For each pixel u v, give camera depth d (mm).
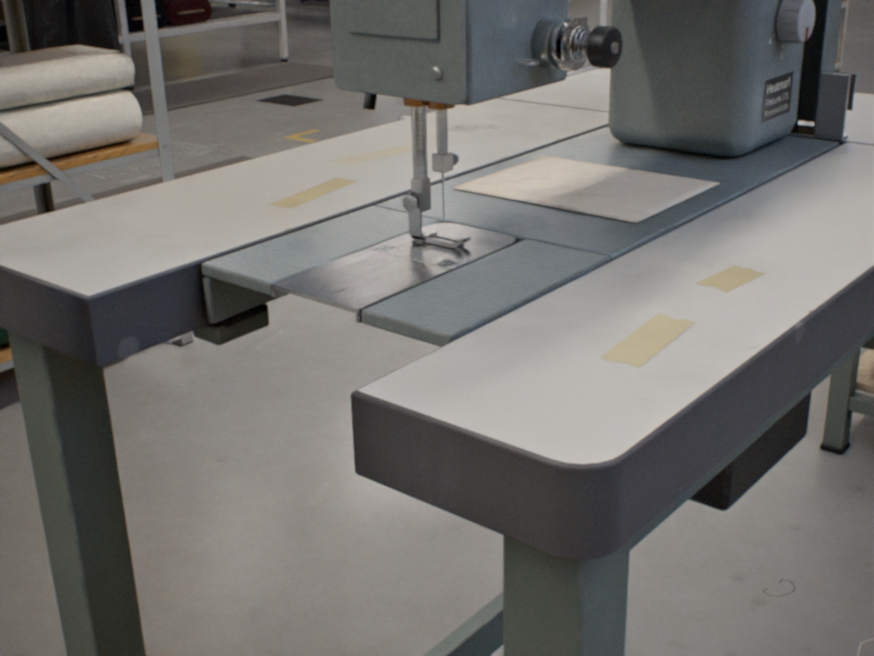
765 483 2087
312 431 2324
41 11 5148
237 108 5636
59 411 682
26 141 2315
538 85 591
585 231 648
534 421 425
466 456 423
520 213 686
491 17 546
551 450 403
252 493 2095
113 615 753
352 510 2031
